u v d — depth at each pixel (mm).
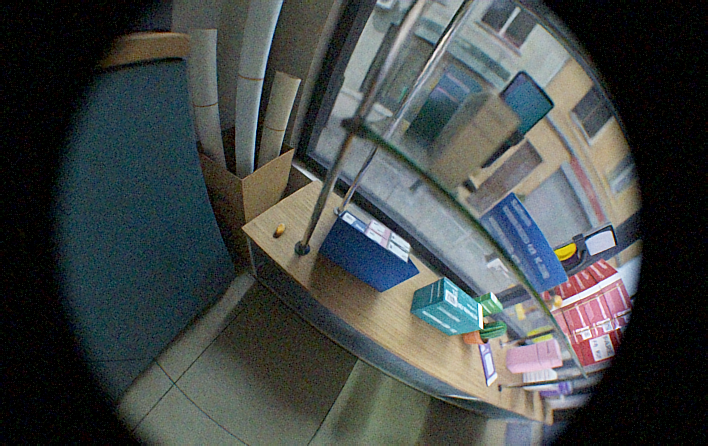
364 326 381
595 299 131
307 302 512
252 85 240
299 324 713
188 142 180
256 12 135
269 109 389
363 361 715
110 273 134
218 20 207
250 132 327
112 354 147
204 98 263
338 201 606
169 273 275
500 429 582
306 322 733
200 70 210
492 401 339
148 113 105
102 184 90
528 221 192
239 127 306
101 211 99
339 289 414
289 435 399
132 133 100
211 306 584
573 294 179
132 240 162
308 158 663
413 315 453
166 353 383
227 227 594
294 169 661
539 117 133
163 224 212
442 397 610
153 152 139
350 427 491
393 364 516
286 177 620
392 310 437
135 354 223
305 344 669
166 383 318
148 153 133
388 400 619
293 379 556
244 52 186
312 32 314
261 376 514
